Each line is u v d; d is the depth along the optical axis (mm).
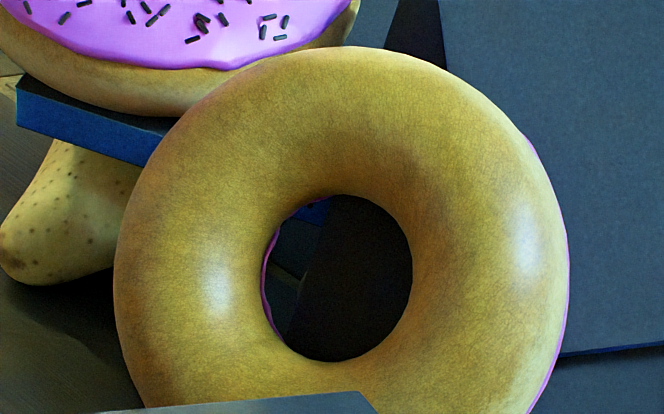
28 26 404
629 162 381
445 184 348
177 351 361
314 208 419
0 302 429
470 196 346
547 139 384
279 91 363
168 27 400
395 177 354
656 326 373
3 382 396
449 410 342
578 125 384
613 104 384
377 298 393
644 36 386
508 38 389
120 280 372
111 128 424
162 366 362
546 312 346
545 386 386
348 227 397
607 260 377
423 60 403
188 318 363
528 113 385
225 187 365
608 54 386
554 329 349
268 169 365
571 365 386
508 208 345
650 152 381
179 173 368
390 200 359
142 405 400
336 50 369
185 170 367
